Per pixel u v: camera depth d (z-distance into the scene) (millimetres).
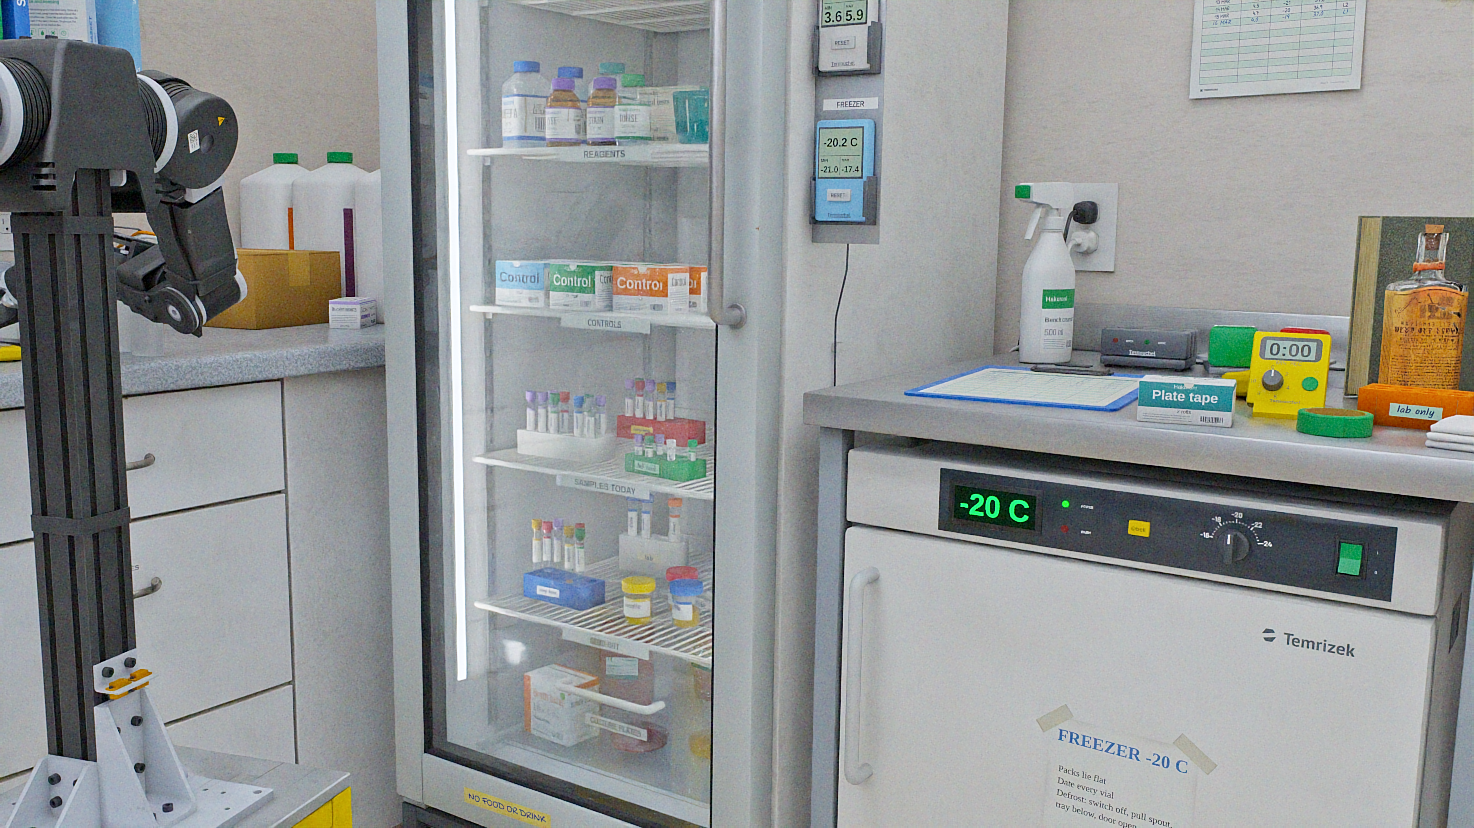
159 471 1715
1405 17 1670
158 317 1528
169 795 1344
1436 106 1662
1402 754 1174
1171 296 1875
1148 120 1865
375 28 2683
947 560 1407
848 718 1448
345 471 1965
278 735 1911
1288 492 1268
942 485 1402
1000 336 2029
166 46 2315
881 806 1491
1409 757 1171
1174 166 1852
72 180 1190
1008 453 1457
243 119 2454
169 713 1761
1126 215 1898
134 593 1667
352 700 2019
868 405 1397
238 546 1824
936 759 1443
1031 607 1359
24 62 1177
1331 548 1189
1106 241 1914
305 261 2165
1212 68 1803
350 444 1967
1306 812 1227
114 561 1300
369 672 2041
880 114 1454
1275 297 1796
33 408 1256
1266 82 1767
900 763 1470
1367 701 1185
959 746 1425
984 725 1405
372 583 2029
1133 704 1309
